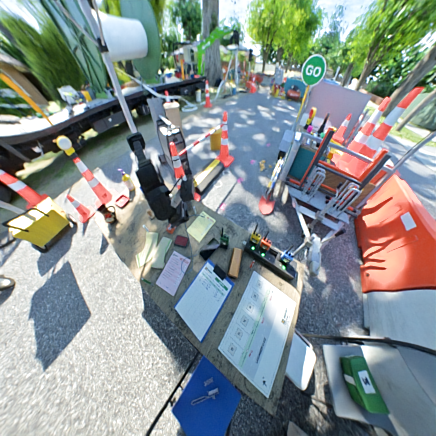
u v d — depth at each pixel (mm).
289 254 673
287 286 711
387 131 1069
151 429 437
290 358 801
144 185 366
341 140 2346
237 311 639
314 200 1589
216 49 8128
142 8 2878
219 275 732
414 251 978
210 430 543
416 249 969
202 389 647
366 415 558
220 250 836
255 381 480
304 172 1703
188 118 4624
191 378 675
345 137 2565
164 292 683
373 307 1101
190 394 630
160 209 370
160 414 496
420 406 617
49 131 2094
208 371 699
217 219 981
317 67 1904
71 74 4811
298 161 1665
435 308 764
